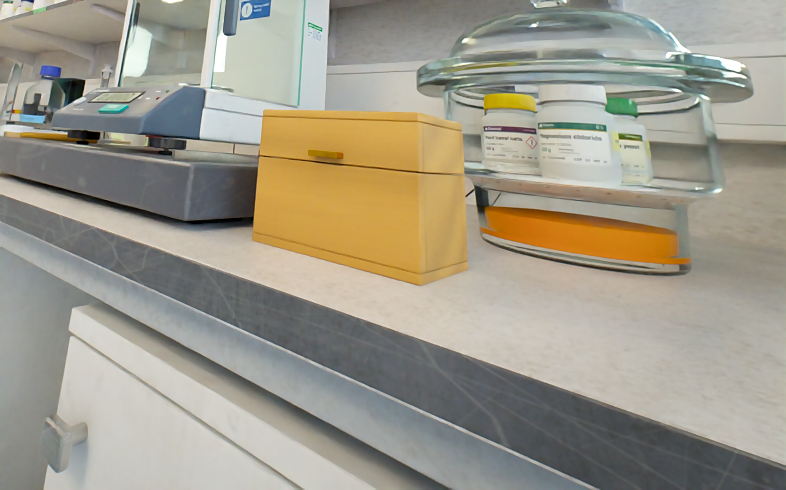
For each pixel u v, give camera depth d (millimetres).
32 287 876
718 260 460
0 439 806
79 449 356
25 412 839
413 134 290
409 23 1048
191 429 295
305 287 242
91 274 387
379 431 215
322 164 327
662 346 203
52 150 519
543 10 876
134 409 331
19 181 587
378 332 198
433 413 177
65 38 1840
